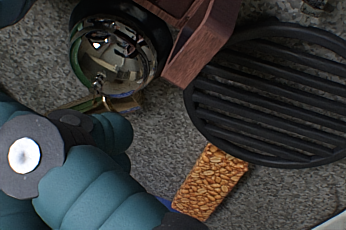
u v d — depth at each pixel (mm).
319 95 338
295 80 314
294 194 437
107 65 309
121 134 117
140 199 69
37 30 369
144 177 488
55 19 355
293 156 373
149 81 340
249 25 296
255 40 300
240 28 299
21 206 81
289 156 375
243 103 366
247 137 377
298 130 349
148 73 327
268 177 429
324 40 284
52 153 71
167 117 405
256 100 338
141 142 443
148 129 425
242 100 342
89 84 329
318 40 285
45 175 70
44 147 71
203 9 282
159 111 402
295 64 323
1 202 82
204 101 354
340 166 390
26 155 72
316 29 284
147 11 317
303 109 337
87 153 72
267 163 389
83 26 316
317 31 283
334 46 285
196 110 365
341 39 285
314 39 285
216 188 440
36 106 446
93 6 322
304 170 407
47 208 70
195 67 254
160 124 414
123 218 66
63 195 69
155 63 327
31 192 71
